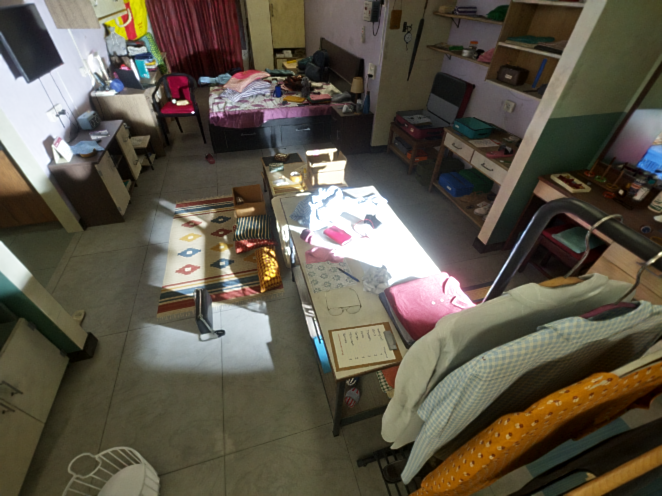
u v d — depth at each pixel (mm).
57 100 2718
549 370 508
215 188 3367
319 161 2566
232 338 1966
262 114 3889
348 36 4176
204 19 5762
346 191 1956
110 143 2785
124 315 2085
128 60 4053
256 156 3994
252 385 1740
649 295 1671
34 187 2478
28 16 2309
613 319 447
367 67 3773
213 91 4492
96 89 3339
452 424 579
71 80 3019
